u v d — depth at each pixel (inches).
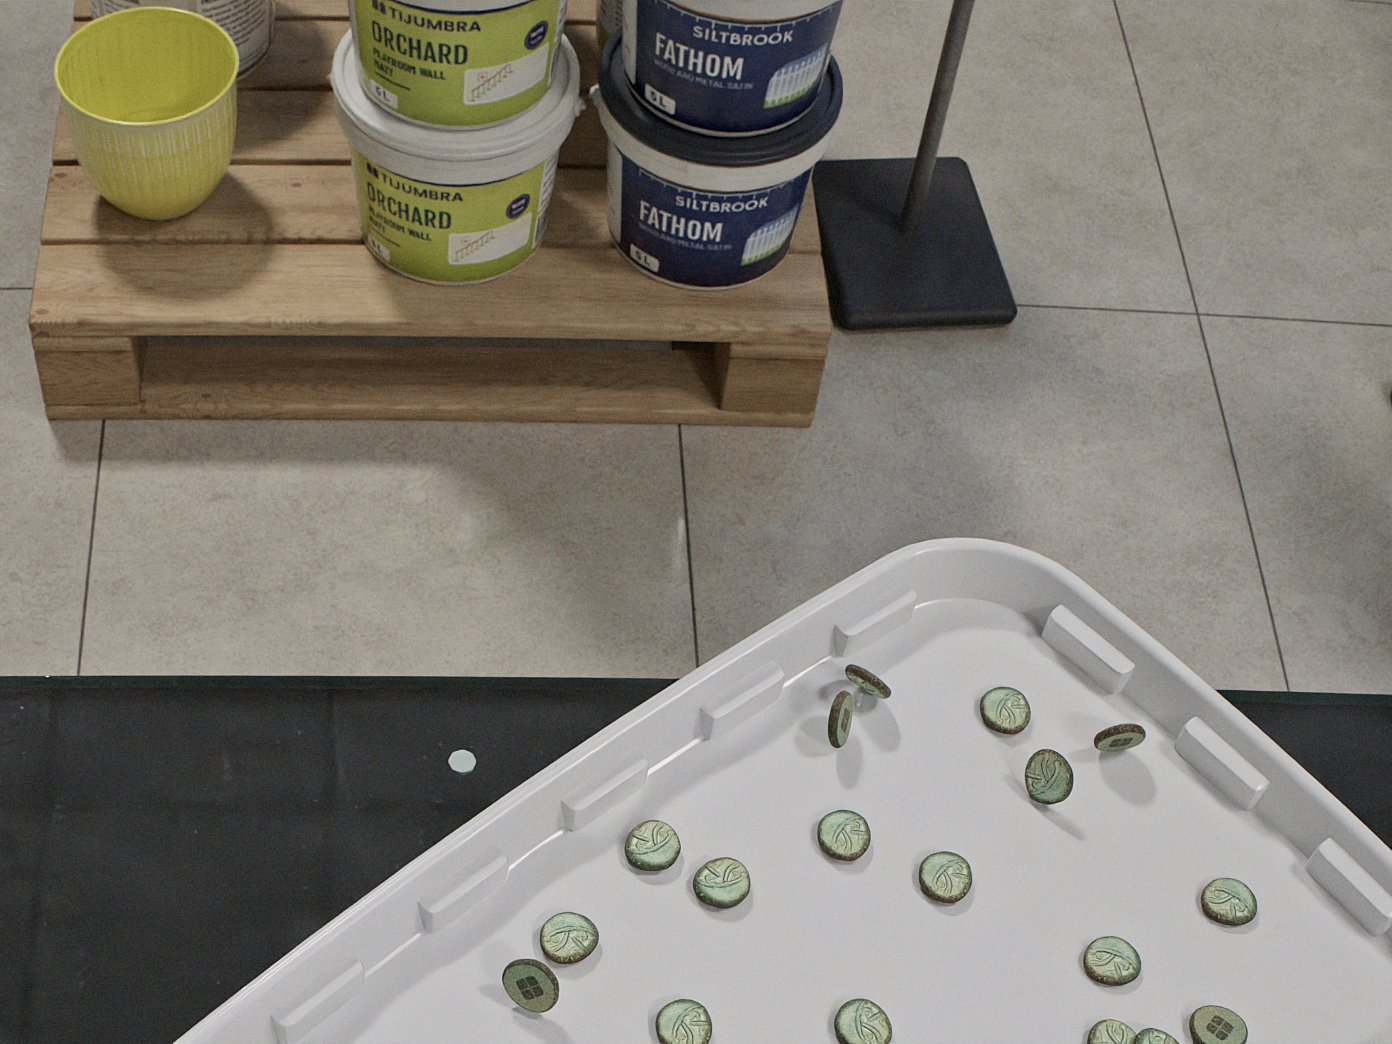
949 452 90.86
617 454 89.94
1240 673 86.43
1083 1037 24.25
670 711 25.22
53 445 88.97
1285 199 99.23
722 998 24.27
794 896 24.89
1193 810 25.68
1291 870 25.37
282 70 91.68
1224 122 101.48
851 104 100.48
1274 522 90.10
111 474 88.38
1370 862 24.81
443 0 72.95
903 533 88.76
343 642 85.06
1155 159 99.93
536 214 84.67
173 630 84.99
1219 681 86.20
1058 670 26.51
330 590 86.16
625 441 90.28
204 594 85.83
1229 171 99.88
